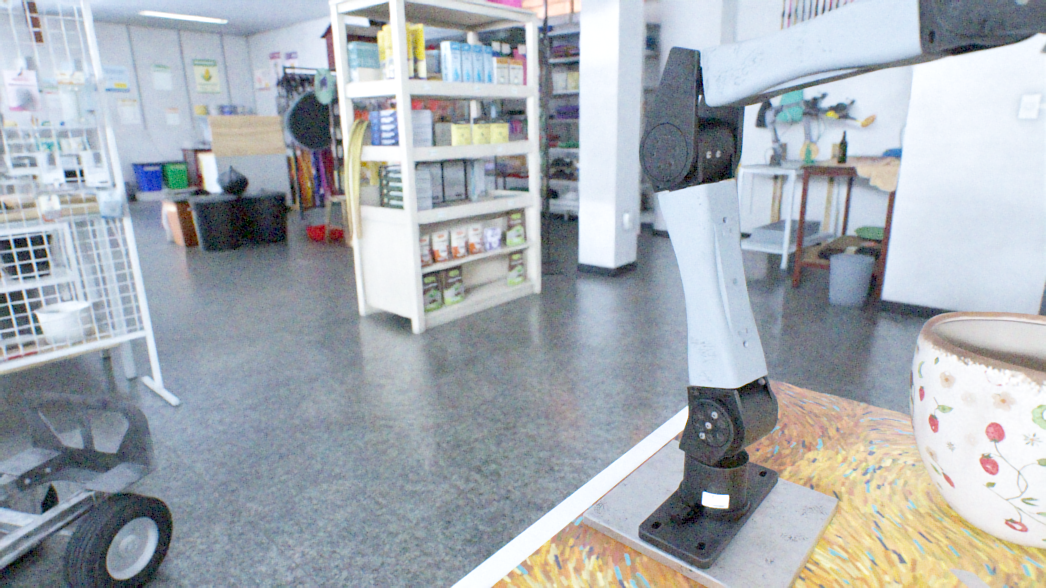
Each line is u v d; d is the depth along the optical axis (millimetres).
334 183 7681
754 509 620
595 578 552
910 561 566
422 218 3320
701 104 595
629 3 4190
